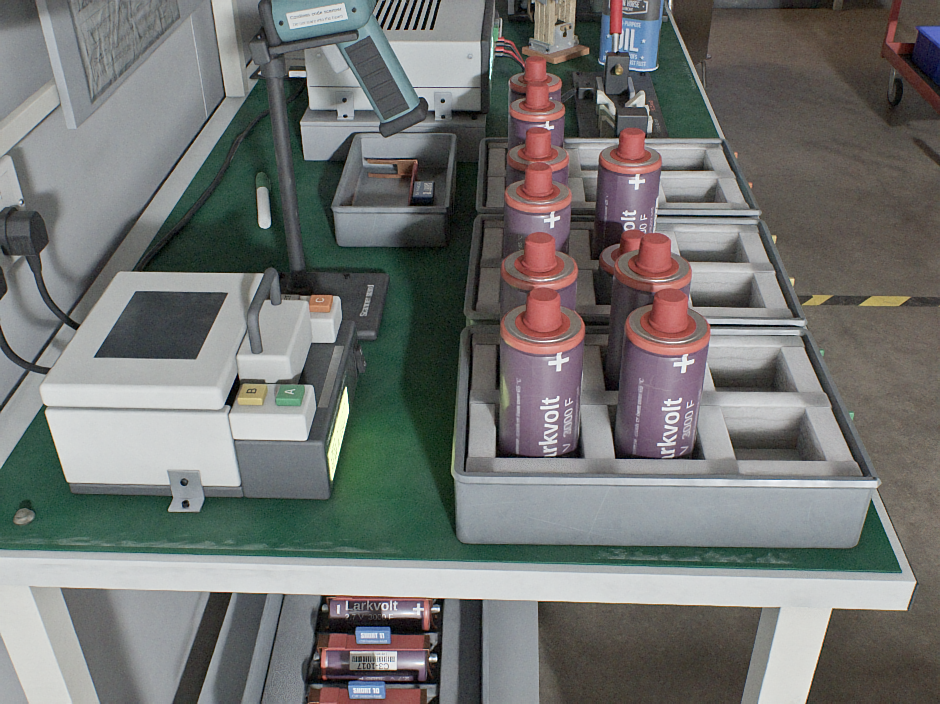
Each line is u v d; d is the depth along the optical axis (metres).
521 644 1.420
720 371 0.864
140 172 1.280
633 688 1.592
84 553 0.747
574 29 1.838
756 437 0.797
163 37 1.211
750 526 0.729
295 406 0.752
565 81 1.603
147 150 1.303
